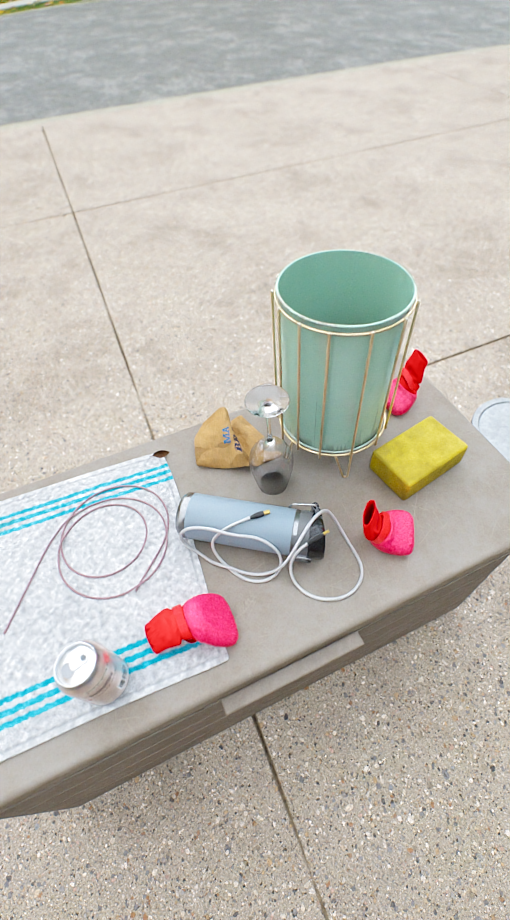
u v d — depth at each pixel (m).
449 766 0.989
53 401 1.759
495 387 1.726
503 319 1.993
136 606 0.684
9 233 2.687
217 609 0.645
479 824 0.927
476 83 4.375
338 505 0.789
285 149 3.418
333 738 1.029
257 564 0.725
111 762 0.718
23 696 0.611
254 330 2.001
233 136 3.645
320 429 0.727
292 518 0.685
